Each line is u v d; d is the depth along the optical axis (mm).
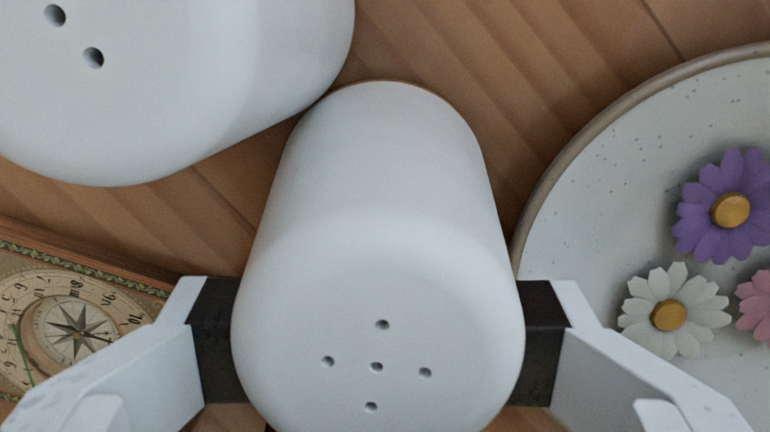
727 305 176
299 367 81
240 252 185
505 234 181
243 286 82
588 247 172
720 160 164
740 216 163
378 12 158
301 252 77
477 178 112
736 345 187
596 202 165
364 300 77
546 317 95
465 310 77
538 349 95
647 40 160
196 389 98
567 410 96
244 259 186
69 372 81
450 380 81
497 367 81
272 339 80
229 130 76
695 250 169
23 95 68
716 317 176
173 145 71
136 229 183
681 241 168
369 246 75
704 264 177
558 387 97
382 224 76
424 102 139
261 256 81
